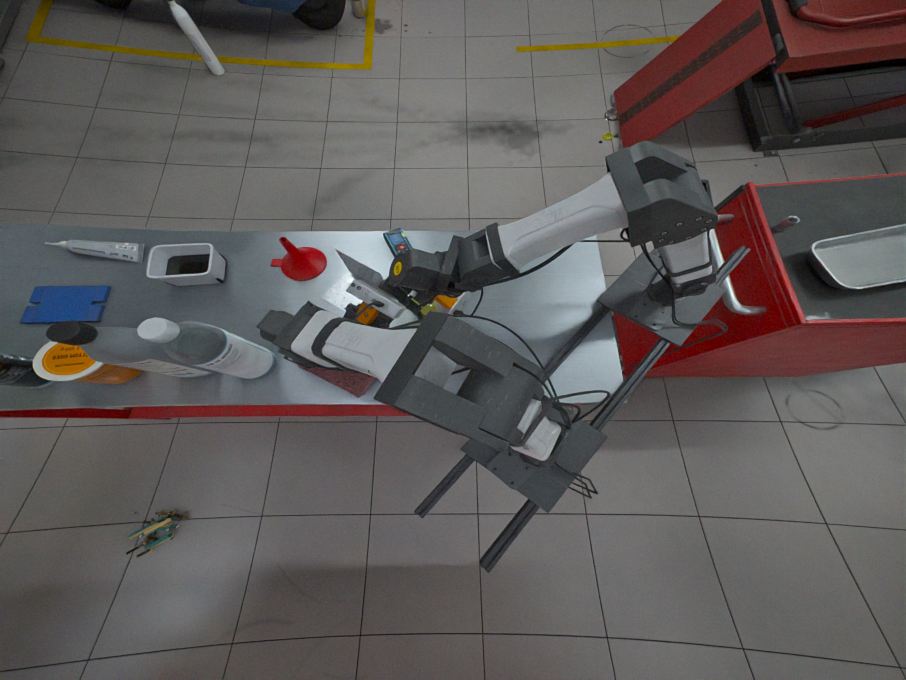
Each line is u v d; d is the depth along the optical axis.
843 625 1.298
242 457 1.479
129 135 2.122
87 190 1.979
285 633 1.274
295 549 1.359
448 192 1.991
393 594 1.307
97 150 2.077
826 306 0.759
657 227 0.386
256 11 2.510
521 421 0.314
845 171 2.006
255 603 1.304
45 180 1.996
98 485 1.449
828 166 2.021
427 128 2.169
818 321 0.738
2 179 1.990
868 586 1.337
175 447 1.495
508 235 0.441
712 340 0.965
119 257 0.778
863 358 1.079
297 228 1.904
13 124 2.123
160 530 1.378
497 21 2.497
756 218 0.842
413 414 0.253
